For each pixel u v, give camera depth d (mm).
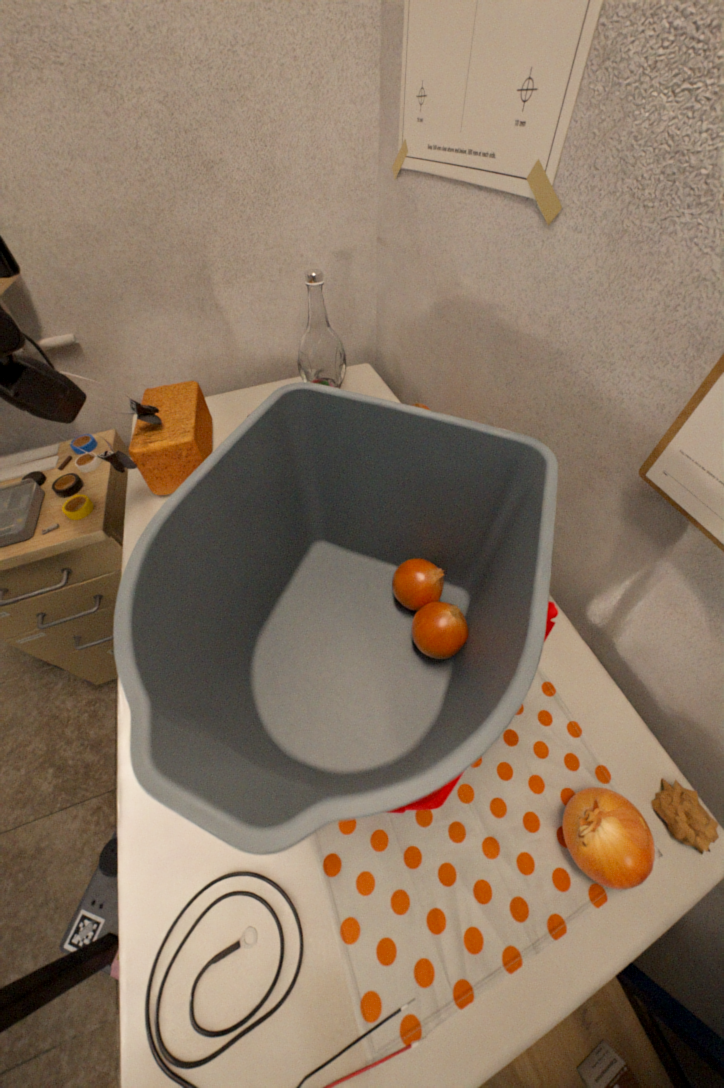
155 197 596
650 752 394
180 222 637
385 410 371
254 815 169
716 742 376
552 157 358
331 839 344
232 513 354
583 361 411
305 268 784
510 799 367
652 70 257
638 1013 639
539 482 325
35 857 821
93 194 560
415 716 417
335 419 402
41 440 810
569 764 387
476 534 441
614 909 309
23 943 722
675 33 237
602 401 404
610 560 459
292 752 389
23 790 909
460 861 333
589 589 508
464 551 469
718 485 299
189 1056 249
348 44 545
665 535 377
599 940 296
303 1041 257
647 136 277
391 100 583
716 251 262
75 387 445
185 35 474
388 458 412
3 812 874
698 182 257
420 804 323
